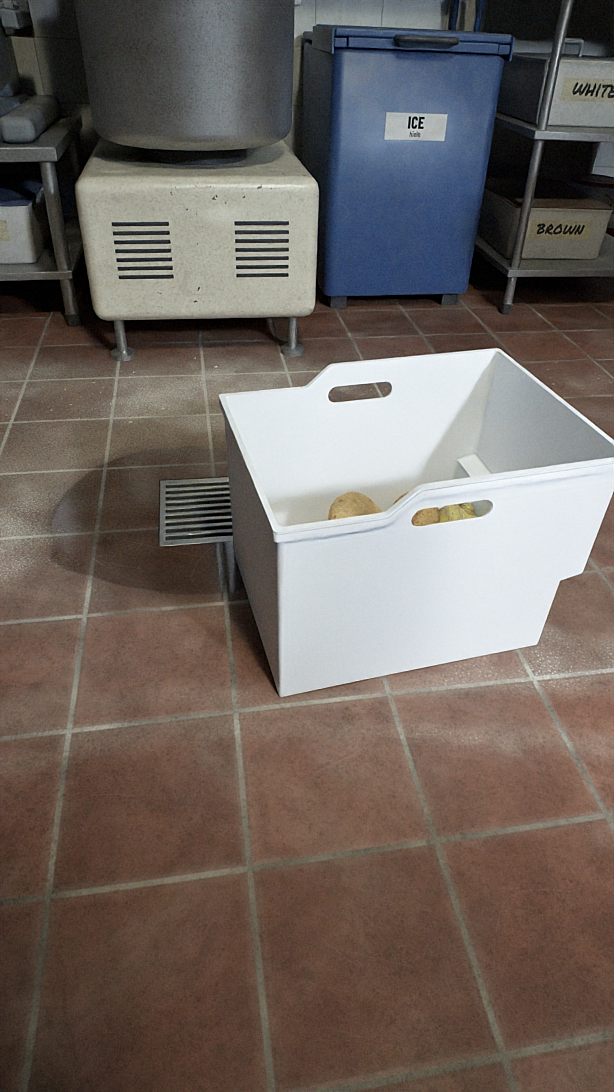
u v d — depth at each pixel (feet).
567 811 2.519
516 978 2.071
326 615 2.638
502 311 6.609
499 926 2.191
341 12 6.459
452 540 2.582
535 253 6.559
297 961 2.089
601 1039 1.949
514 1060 1.902
